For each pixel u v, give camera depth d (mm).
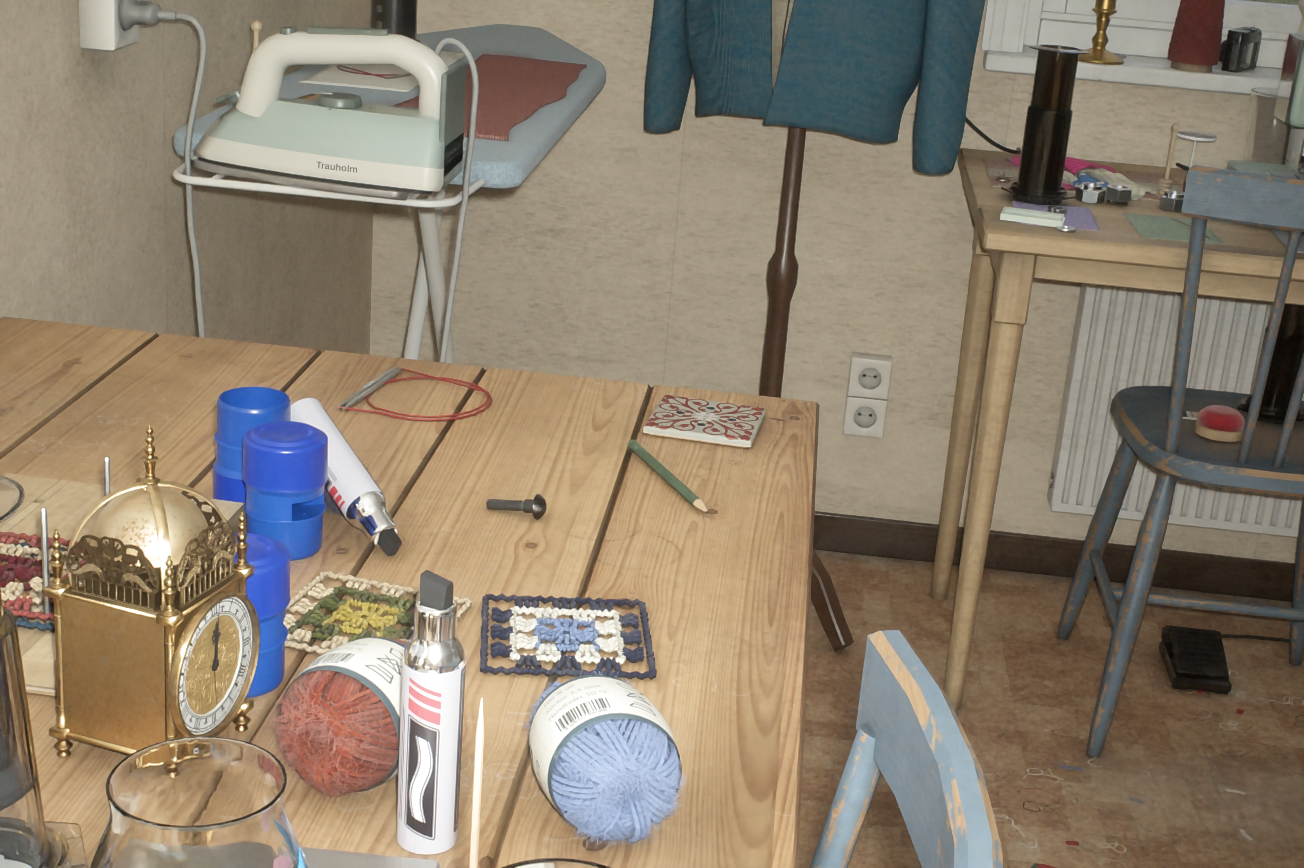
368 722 912
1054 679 2854
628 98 3054
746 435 1494
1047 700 2784
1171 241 2456
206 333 2329
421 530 1278
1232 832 2459
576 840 920
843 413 3196
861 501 3246
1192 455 2532
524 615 1162
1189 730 2727
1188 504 3096
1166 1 3044
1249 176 2312
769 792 979
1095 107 2983
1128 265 2487
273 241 2581
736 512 1356
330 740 920
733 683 1096
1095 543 2896
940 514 3068
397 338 3232
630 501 1360
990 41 2952
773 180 3074
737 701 1074
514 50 2690
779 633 1166
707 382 3202
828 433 3211
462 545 1259
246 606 971
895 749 911
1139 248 2421
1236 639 3048
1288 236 2533
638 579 1228
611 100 3057
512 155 1949
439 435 1465
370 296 3207
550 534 1289
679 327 3175
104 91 1911
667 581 1229
